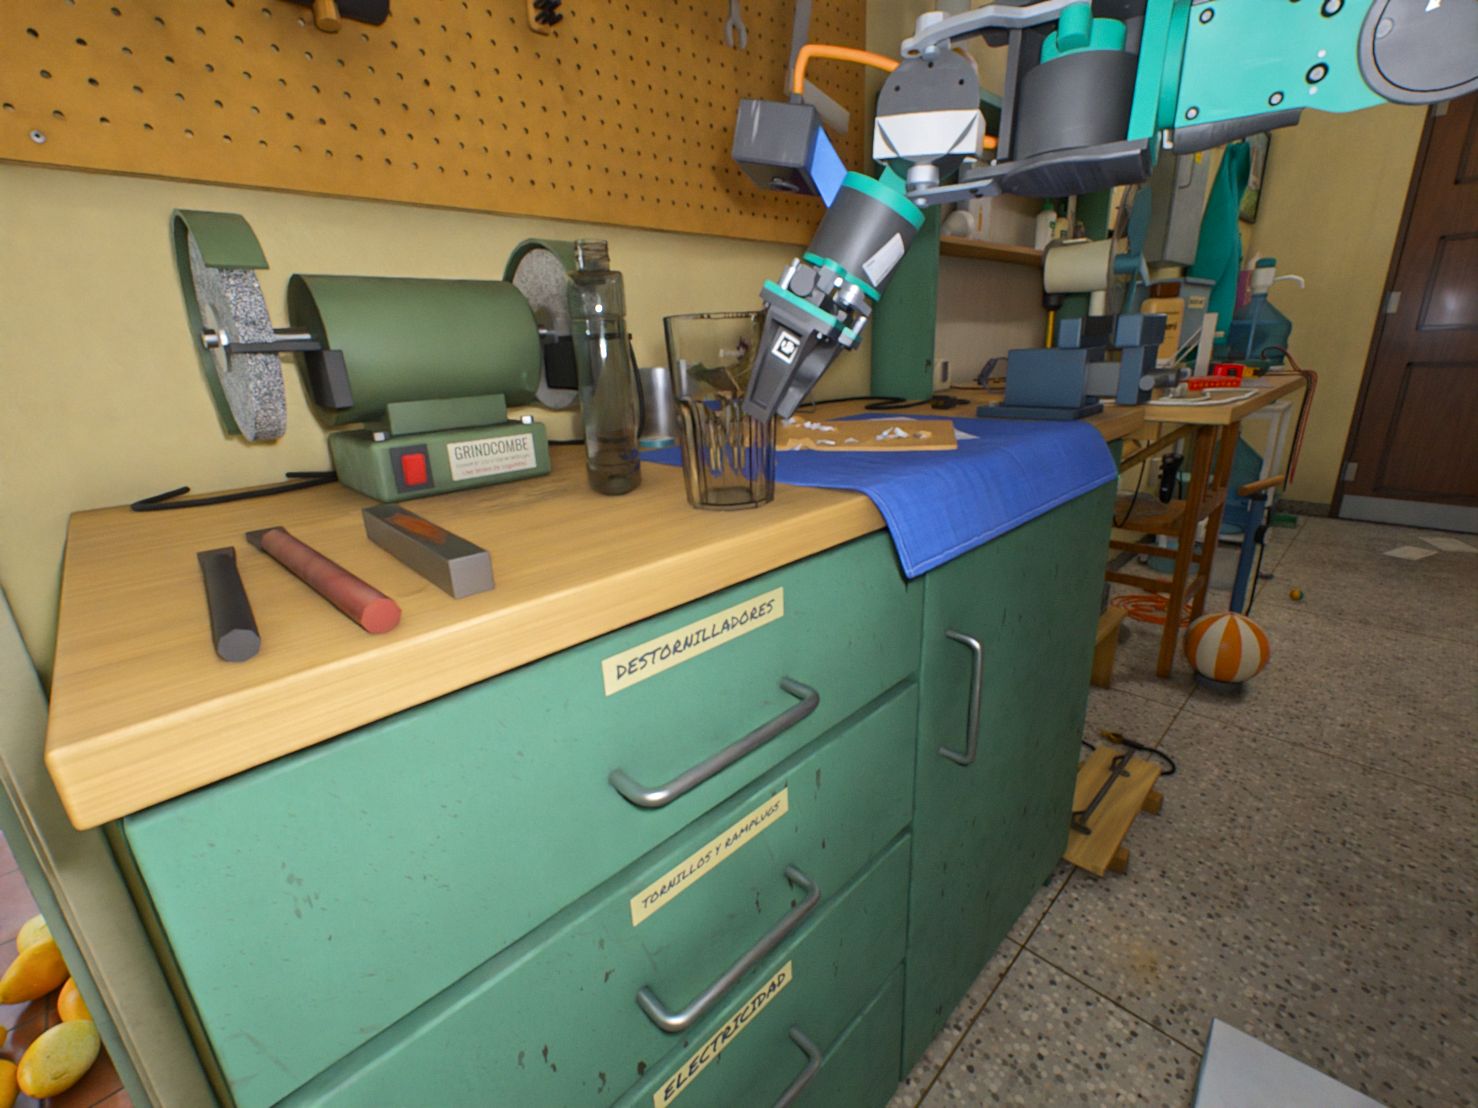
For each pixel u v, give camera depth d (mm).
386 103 622
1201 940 1092
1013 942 1103
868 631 553
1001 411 880
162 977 641
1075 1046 939
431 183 662
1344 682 1847
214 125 541
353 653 257
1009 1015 986
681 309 935
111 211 525
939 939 813
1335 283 3146
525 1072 381
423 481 523
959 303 1446
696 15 836
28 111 471
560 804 361
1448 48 245
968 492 548
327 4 531
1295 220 3193
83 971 729
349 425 671
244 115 553
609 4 754
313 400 547
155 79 513
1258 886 1192
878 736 601
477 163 688
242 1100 274
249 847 258
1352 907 1141
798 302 357
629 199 820
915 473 528
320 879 279
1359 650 2021
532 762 343
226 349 408
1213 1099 453
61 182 503
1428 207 2879
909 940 747
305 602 313
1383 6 248
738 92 905
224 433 602
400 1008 317
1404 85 256
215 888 252
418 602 307
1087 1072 906
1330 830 1315
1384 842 1279
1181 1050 928
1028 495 609
